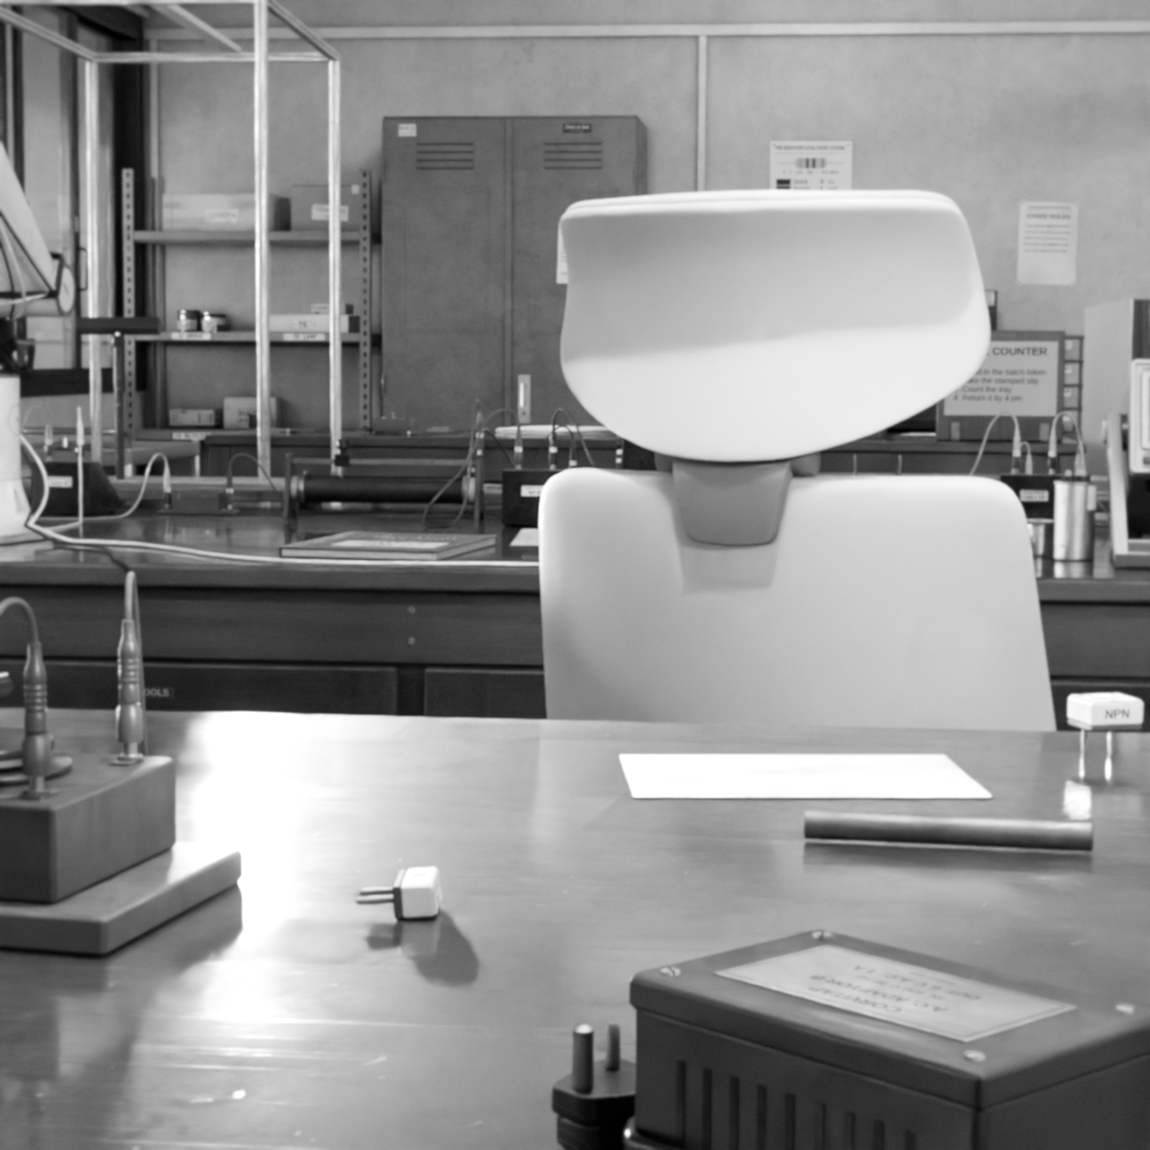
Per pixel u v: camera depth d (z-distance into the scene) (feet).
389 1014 3.039
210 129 29.209
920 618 5.903
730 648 6.006
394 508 12.979
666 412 5.978
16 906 3.364
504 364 27.491
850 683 5.946
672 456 5.977
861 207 5.734
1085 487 9.853
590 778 4.742
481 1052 2.877
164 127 29.265
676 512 5.998
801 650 5.946
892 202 5.742
